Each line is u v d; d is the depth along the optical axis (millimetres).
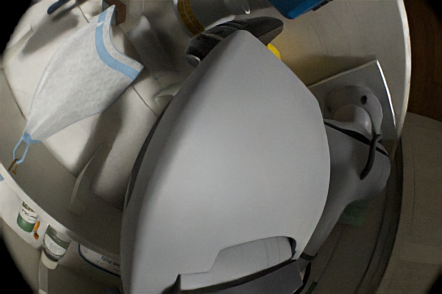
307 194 56
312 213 62
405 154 521
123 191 490
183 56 353
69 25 225
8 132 89
